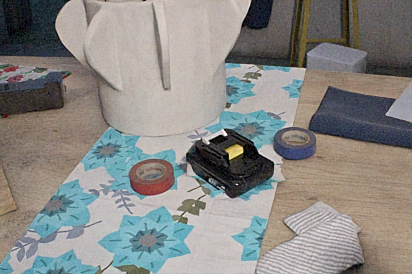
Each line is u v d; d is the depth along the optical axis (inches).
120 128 31.62
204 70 29.92
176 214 24.70
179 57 28.50
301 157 28.03
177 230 23.71
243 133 30.84
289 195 25.53
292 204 24.90
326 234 22.11
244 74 38.15
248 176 25.22
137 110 30.15
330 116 30.68
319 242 21.82
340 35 119.52
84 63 31.68
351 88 35.37
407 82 35.83
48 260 22.27
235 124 31.83
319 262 21.08
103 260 22.19
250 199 25.38
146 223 24.25
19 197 26.57
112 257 22.33
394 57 118.58
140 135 31.12
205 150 26.30
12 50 146.85
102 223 24.39
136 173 26.58
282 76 37.51
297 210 24.49
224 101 33.22
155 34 27.37
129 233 23.67
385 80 36.25
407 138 28.25
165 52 25.86
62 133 32.27
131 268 21.70
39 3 192.17
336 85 35.89
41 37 154.66
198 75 29.79
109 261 22.11
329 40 114.75
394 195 24.90
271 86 36.16
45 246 23.09
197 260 21.94
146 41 27.61
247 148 26.74
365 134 29.20
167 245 22.86
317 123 30.50
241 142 26.61
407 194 24.88
